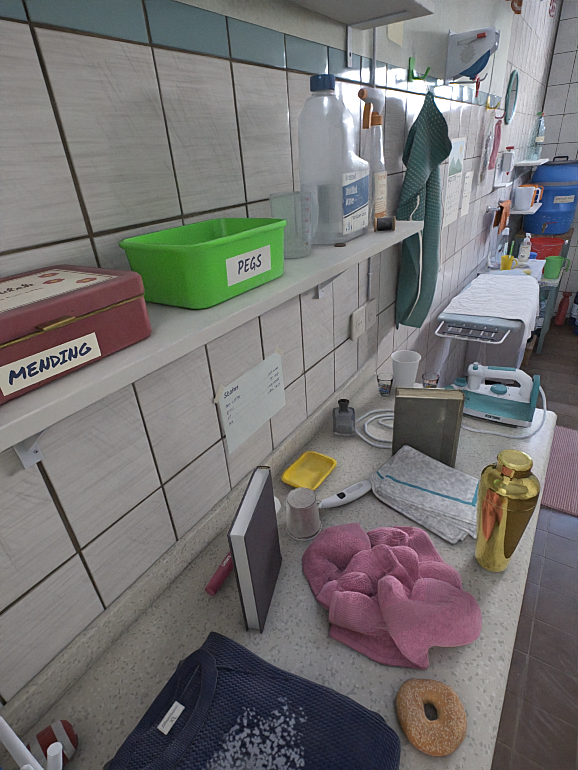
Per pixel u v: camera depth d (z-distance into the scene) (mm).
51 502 557
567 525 1905
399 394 926
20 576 543
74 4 455
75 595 621
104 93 501
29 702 573
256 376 885
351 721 520
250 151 729
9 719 553
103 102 503
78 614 633
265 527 669
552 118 3470
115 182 537
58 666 600
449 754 529
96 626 646
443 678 604
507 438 1076
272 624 691
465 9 1468
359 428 1160
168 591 758
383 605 635
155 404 671
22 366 324
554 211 3405
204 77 616
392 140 1199
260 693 560
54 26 445
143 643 679
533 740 1236
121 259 567
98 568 646
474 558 774
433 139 1240
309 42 799
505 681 603
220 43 626
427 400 903
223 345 778
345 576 698
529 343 3230
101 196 525
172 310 501
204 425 782
